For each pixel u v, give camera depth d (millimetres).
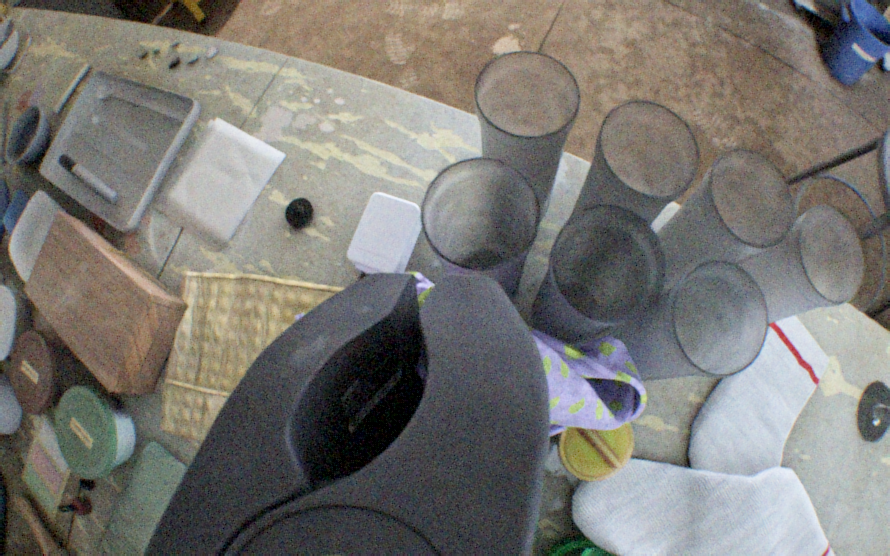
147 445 364
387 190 398
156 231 418
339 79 431
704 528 292
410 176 399
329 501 74
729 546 282
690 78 1387
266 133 426
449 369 99
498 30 1500
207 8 1714
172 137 441
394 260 357
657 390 337
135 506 343
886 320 1112
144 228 421
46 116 461
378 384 125
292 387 96
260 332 376
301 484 79
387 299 128
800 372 315
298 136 421
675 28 1440
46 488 368
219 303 387
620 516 308
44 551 324
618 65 1423
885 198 666
